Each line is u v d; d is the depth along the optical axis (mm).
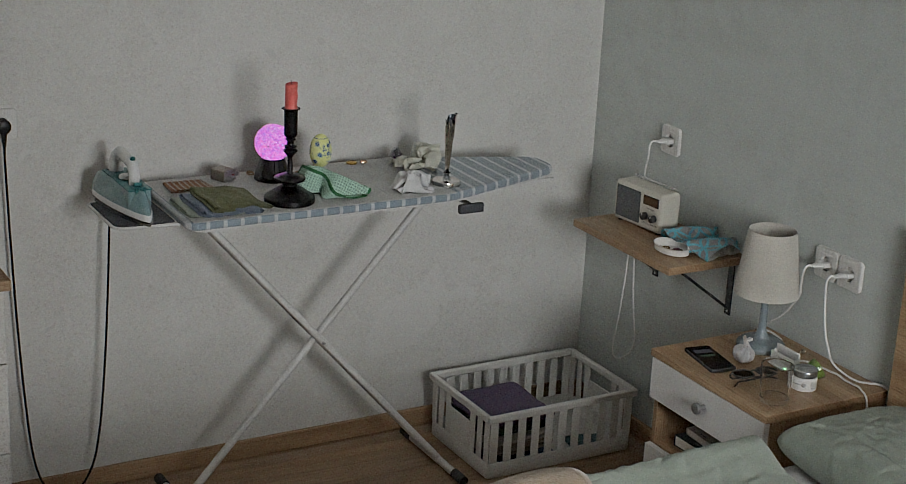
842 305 4081
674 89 4590
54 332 4256
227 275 4467
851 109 3976
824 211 4101
